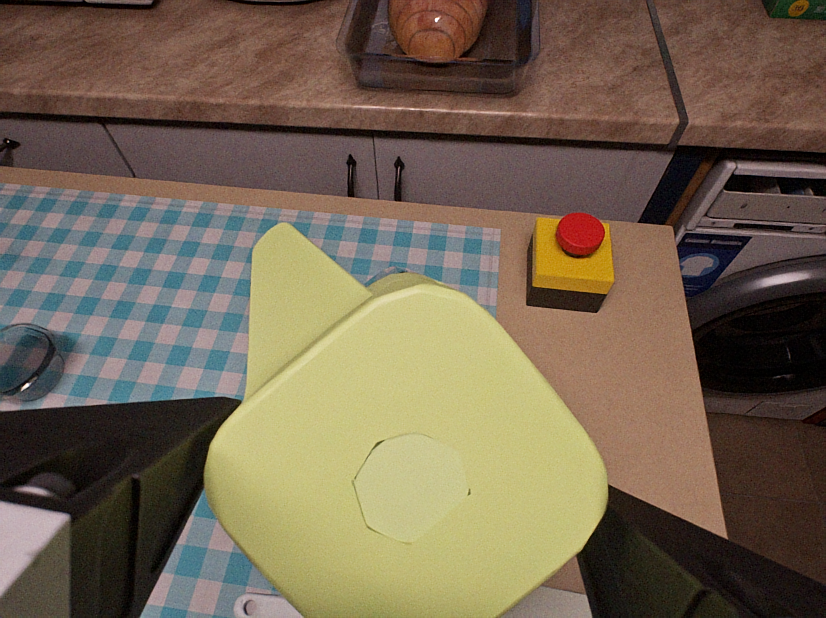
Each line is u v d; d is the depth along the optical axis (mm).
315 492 87
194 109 659
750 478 1274
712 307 886
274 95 645
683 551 81
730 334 1198
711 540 90
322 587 89
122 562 67
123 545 66
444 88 646
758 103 618
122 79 670
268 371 98
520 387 87
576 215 452
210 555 383
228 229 555
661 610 76
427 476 89
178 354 474
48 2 779
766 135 608
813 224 760
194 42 713
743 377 1114
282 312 112
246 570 377
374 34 715
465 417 87
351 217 561
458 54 651
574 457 89
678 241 812
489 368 87
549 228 477
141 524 69
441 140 685
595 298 469
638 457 416
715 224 778
